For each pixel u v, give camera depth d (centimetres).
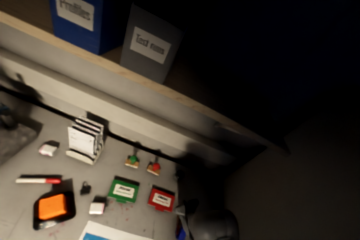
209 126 60.6
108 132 69.8
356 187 26.4
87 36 17.9
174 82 26.2
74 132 43.7
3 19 16.1
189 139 60.2
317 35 31.5
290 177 42.8
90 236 37.6
